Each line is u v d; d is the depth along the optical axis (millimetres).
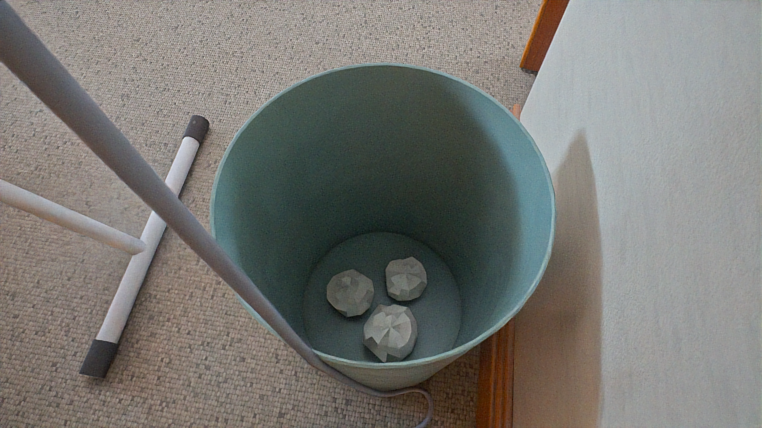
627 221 253
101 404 515
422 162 445
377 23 793
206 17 804
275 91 724
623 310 243
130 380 527
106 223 620
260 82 733
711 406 167
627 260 247
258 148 345
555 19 637
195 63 753
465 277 526
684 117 212
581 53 374
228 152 309
